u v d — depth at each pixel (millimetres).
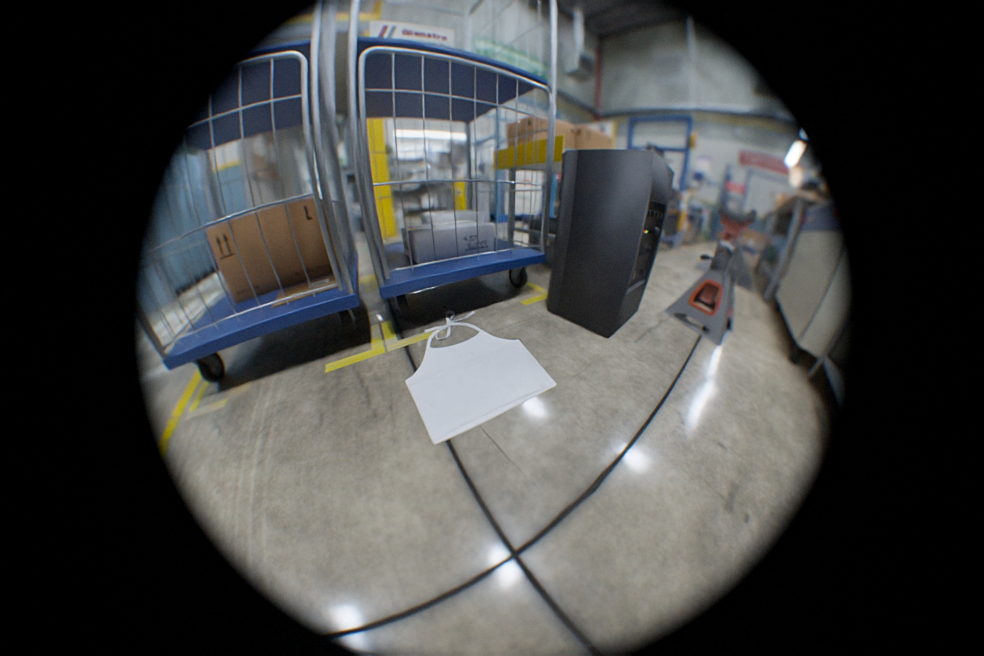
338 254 498
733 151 3898
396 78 491
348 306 571
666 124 5356
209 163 426
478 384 540
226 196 1200
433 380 546
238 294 529
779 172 2892
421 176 5053
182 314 857
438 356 632
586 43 5157
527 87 616
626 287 608
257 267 548
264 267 565
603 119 7291
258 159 1490
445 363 605
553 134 670
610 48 5174
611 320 671
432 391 516
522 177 3286
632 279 664
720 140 4089
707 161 4794
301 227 600
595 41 5222
